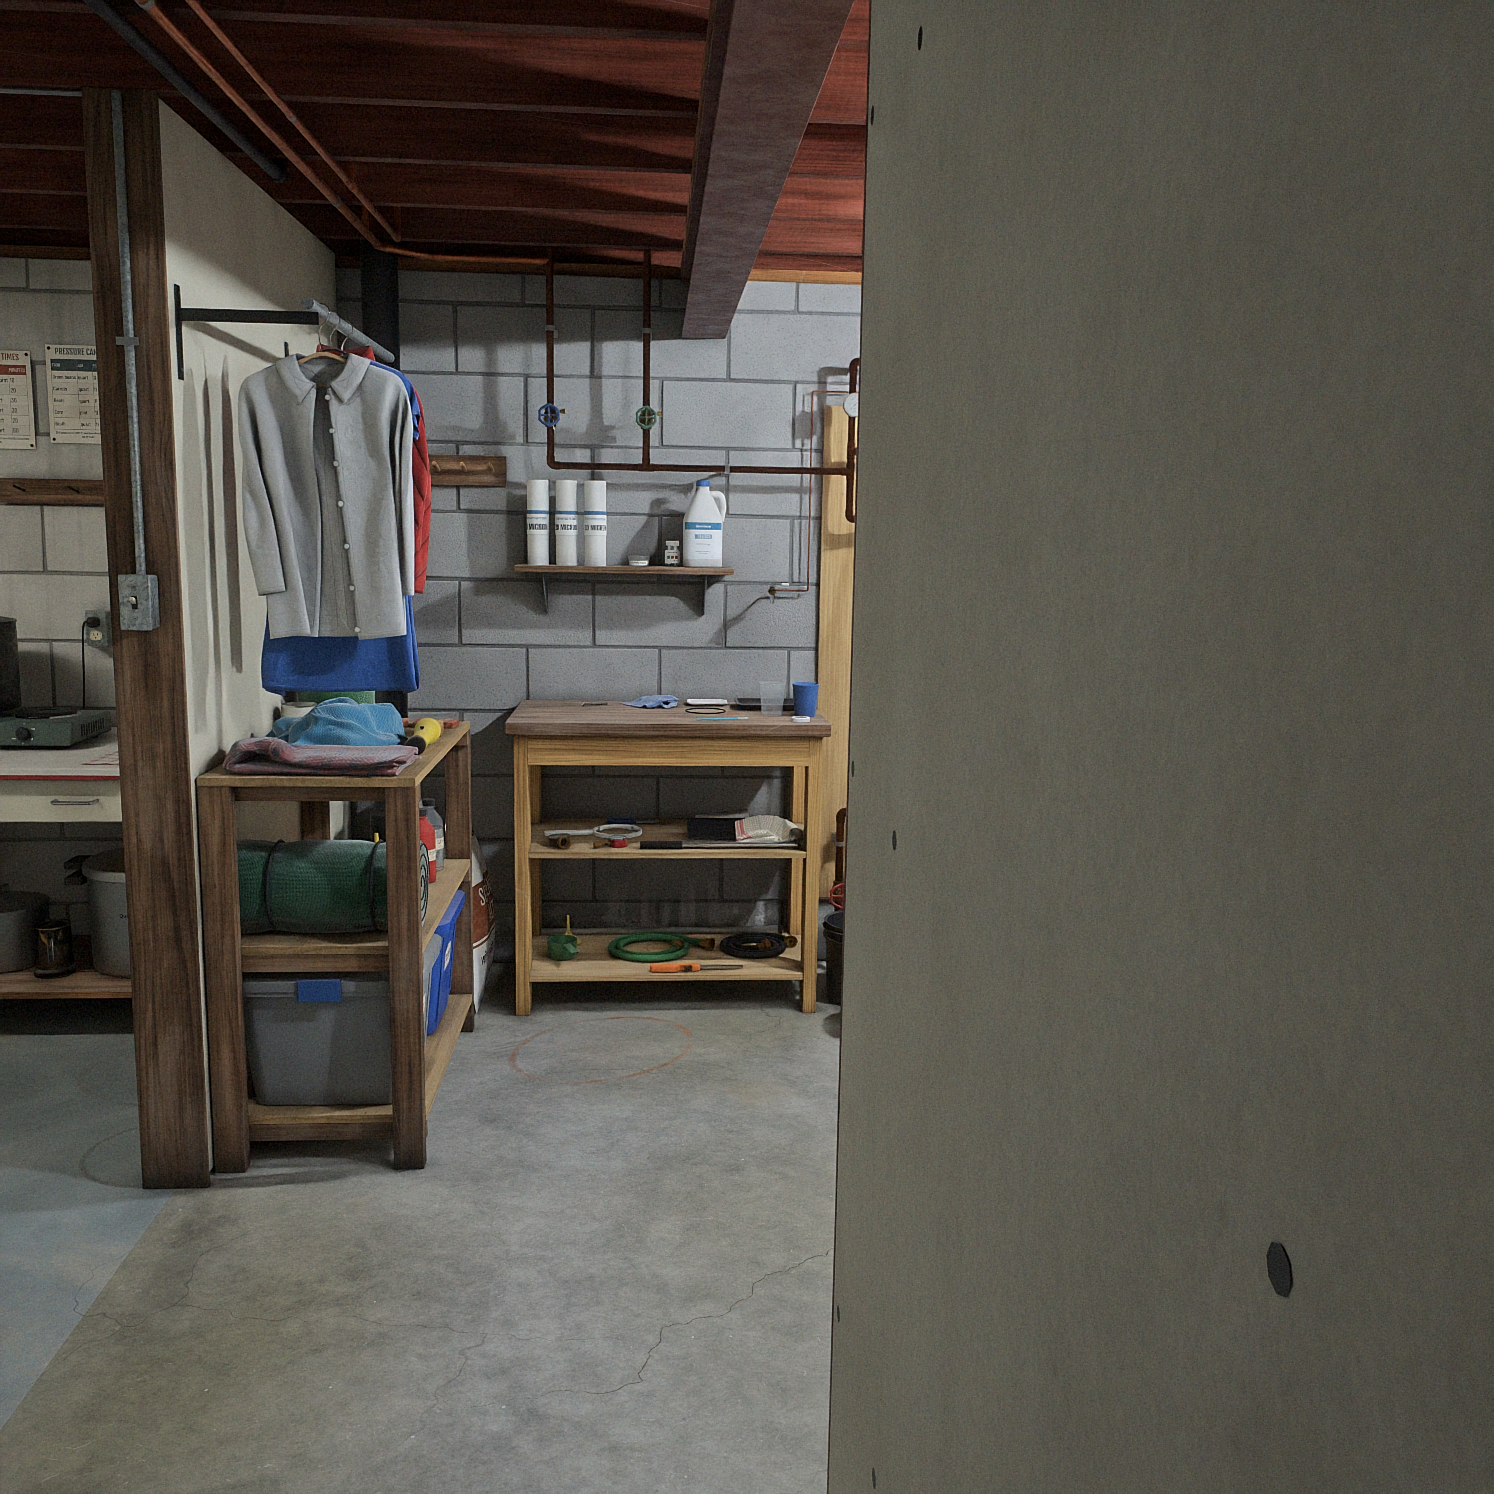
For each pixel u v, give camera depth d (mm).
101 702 4039
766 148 2028
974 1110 407
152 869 2671
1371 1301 184
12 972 3674
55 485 3913
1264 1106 216
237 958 2787
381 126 2870
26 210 3592
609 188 3308
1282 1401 209
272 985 2834
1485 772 159
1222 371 233
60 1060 3429
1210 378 238
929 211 481
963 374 427
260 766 2761
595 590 4099
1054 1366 326
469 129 2884
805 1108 3220
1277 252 213
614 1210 2719
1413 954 174
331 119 2861
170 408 2540
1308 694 202
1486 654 159
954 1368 432
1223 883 232
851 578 4132
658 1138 3046
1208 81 240
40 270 3842
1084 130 309
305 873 2840
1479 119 161
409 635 2893
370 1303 2378
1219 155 235
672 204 3325
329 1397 2119
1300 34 206
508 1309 2367
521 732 3647
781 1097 3280
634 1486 1933
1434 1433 169
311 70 2469
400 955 2804
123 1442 2007
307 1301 2381
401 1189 2791
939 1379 454
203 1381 2154
